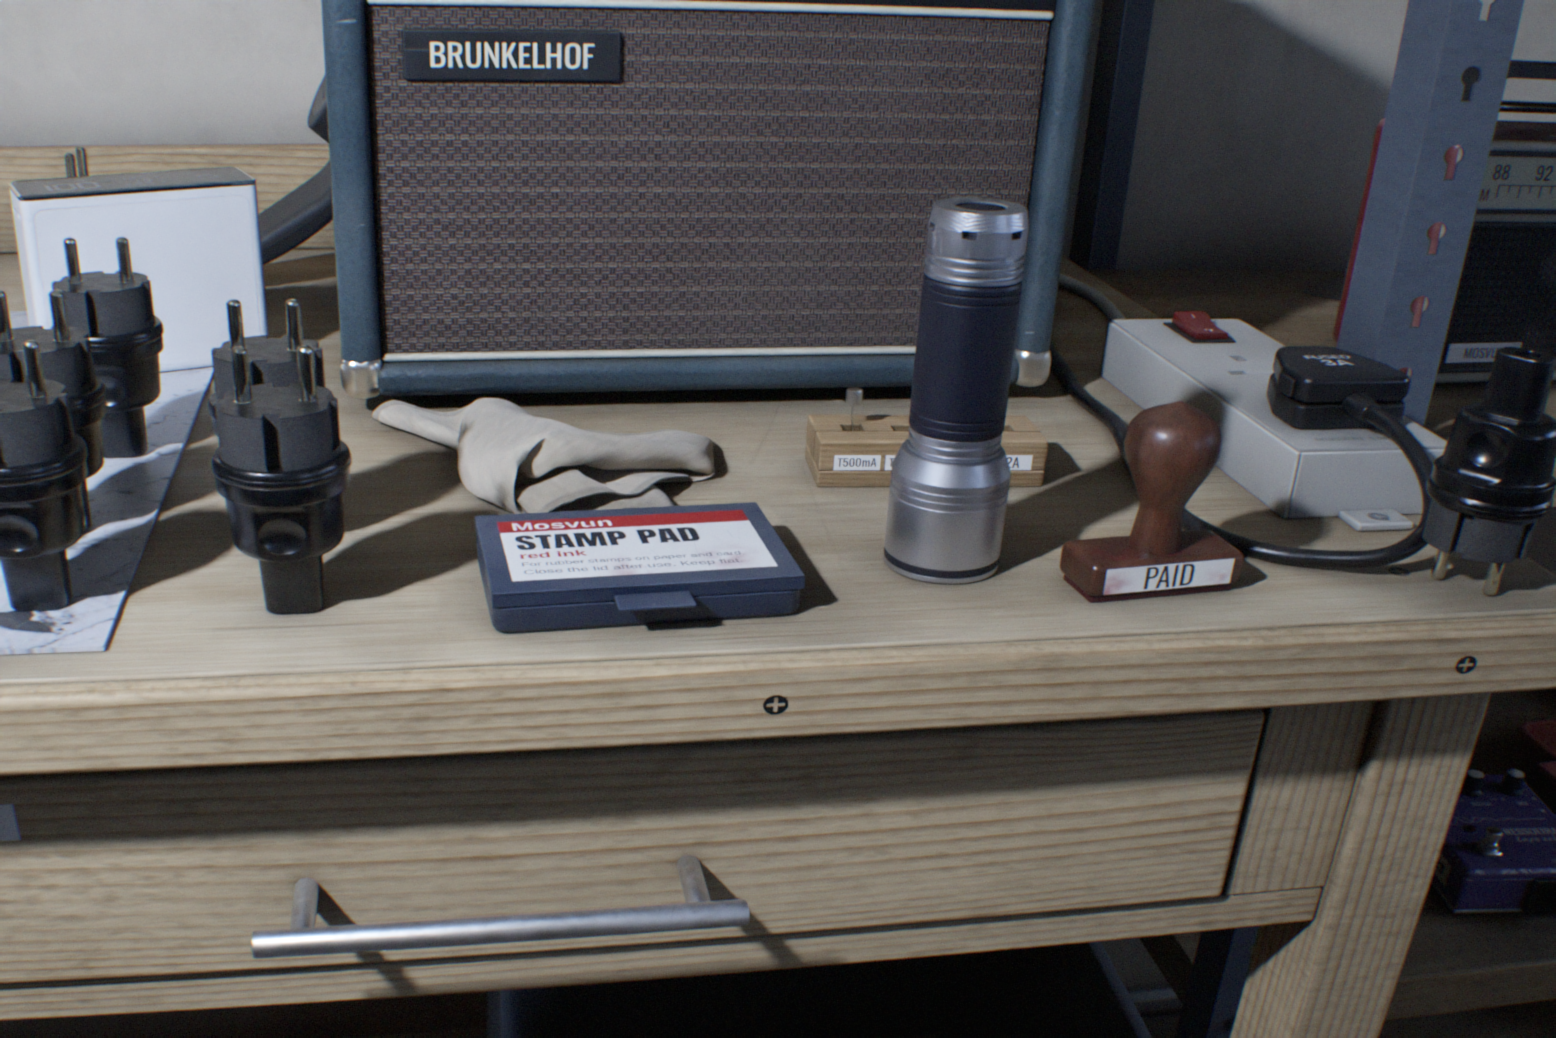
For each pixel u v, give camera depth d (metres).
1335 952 0.640
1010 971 1.003
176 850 0.522
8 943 0.528
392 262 0.669
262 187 0.955
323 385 0.539
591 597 0.505
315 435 0.477
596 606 0.506
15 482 0.466
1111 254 1.091
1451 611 0.549
